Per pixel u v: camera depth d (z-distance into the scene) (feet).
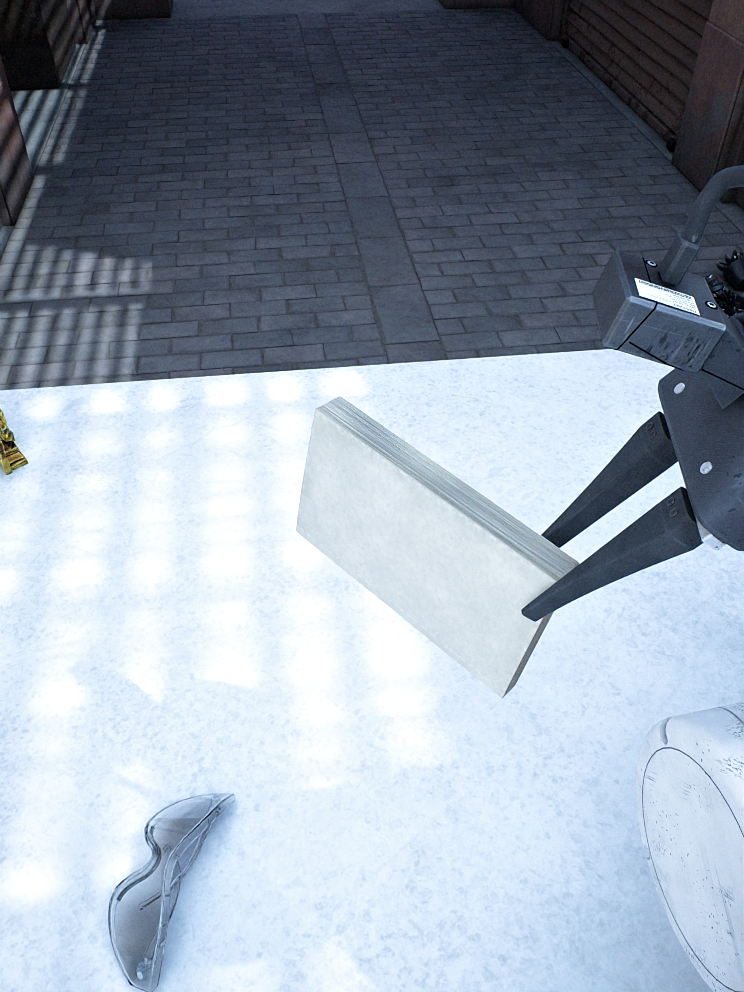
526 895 2.136
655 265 1.120
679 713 2.528
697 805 1.484
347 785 2.354
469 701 2.556
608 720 2.509
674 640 2.727
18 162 12.017
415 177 12.907
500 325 9.784
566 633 2.746
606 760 2.413
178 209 12.044
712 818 1.438
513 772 2.385
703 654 2.687
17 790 2.338
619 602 2.843
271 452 3.411
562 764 2.404
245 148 13.730
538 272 10.710
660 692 2.582
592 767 2.397
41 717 2.508
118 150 13.662
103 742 2.448
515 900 2.127
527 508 3.177
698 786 1.471
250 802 2.316
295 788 2.347
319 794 2.334
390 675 2.624
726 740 1.431
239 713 2.522
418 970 2.007
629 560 1.266
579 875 2.174
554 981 1.991
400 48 17.848
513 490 3.251
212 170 13.079
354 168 13.134
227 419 3.569
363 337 9.585
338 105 15.231
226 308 10.029
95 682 2.600
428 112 14.989
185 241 11.313
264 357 9.288
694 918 1.554
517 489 3.255
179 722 2.498
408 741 2.455
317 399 3.675
